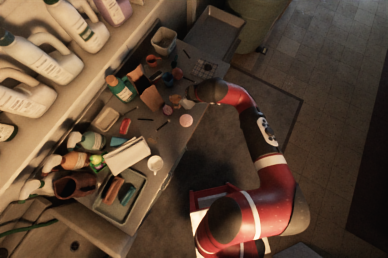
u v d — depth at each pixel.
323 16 2.499
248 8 1.527
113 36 0.666
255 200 0.364
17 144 0.532
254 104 0.563
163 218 1.646
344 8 2.563
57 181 0.736
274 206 0.357
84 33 0.545
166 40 1.158
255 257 0.603
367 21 2.504
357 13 2.544
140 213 0.865
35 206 0.873
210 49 1.415
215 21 1.505
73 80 0.604
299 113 2.028
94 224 0.950
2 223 0.765
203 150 1.854
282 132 1.950
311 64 2.241
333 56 2.293
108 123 0.992
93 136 0.839
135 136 0.979
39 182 0.703
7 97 0.440
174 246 1.582
